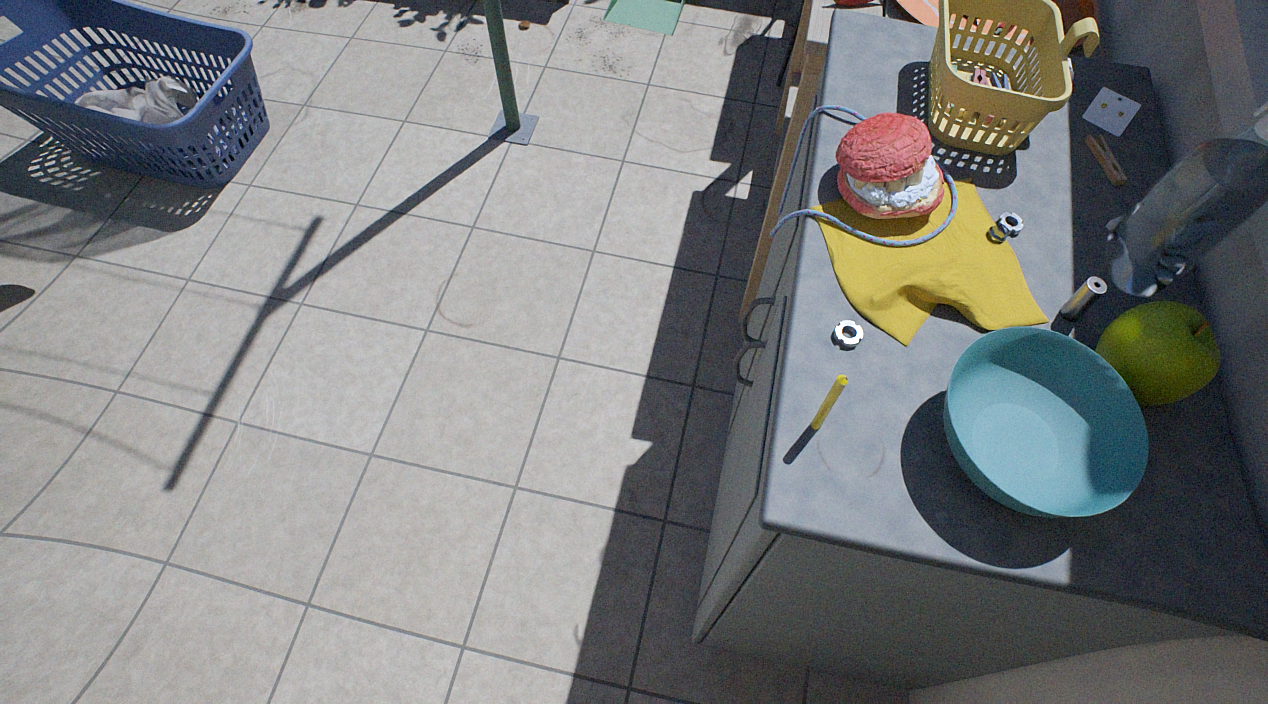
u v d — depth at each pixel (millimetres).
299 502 1454
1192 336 560
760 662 1331
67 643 1307
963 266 690
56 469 1469
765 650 1191
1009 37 1021
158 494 1449
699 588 1395
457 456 1516
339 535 1424
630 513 1466
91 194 1850
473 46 2186
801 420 616
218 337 1643
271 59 2141
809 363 645
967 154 786
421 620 1348
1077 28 718
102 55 1945
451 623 1348
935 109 775
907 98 828
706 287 1758
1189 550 567
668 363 1646
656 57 2183
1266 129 553
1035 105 701
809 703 1297
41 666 1291
